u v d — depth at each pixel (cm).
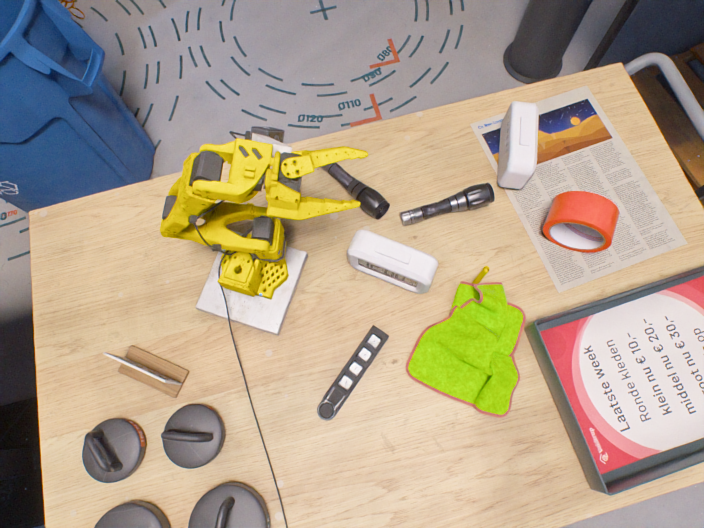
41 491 143.7
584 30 192.4
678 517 135.3
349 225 78.0
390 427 67.8
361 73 189.8
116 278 76.8
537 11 158.8
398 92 186.2
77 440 69.0
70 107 126.7
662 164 79.2
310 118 184.0
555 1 150.9
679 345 69.1
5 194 141.9
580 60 187.7
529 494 64.2
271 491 65.8
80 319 74.9
